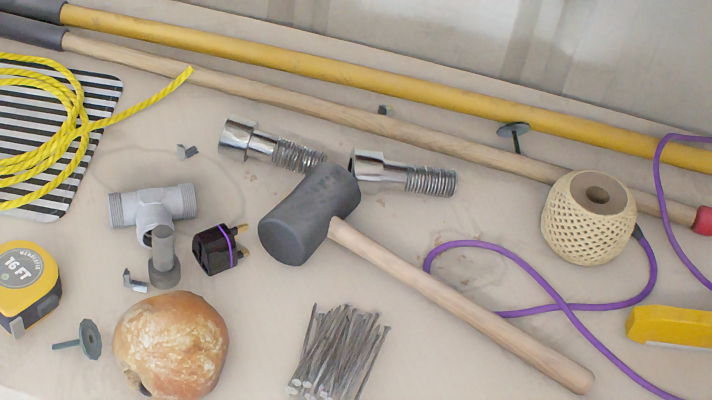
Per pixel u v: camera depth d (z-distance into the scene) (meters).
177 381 0.786
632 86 1.105
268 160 0.984
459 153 0.997
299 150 0.976
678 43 1.036
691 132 1.051
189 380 0.788
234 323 0.871
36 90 1.074
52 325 0.867
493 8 1.098
